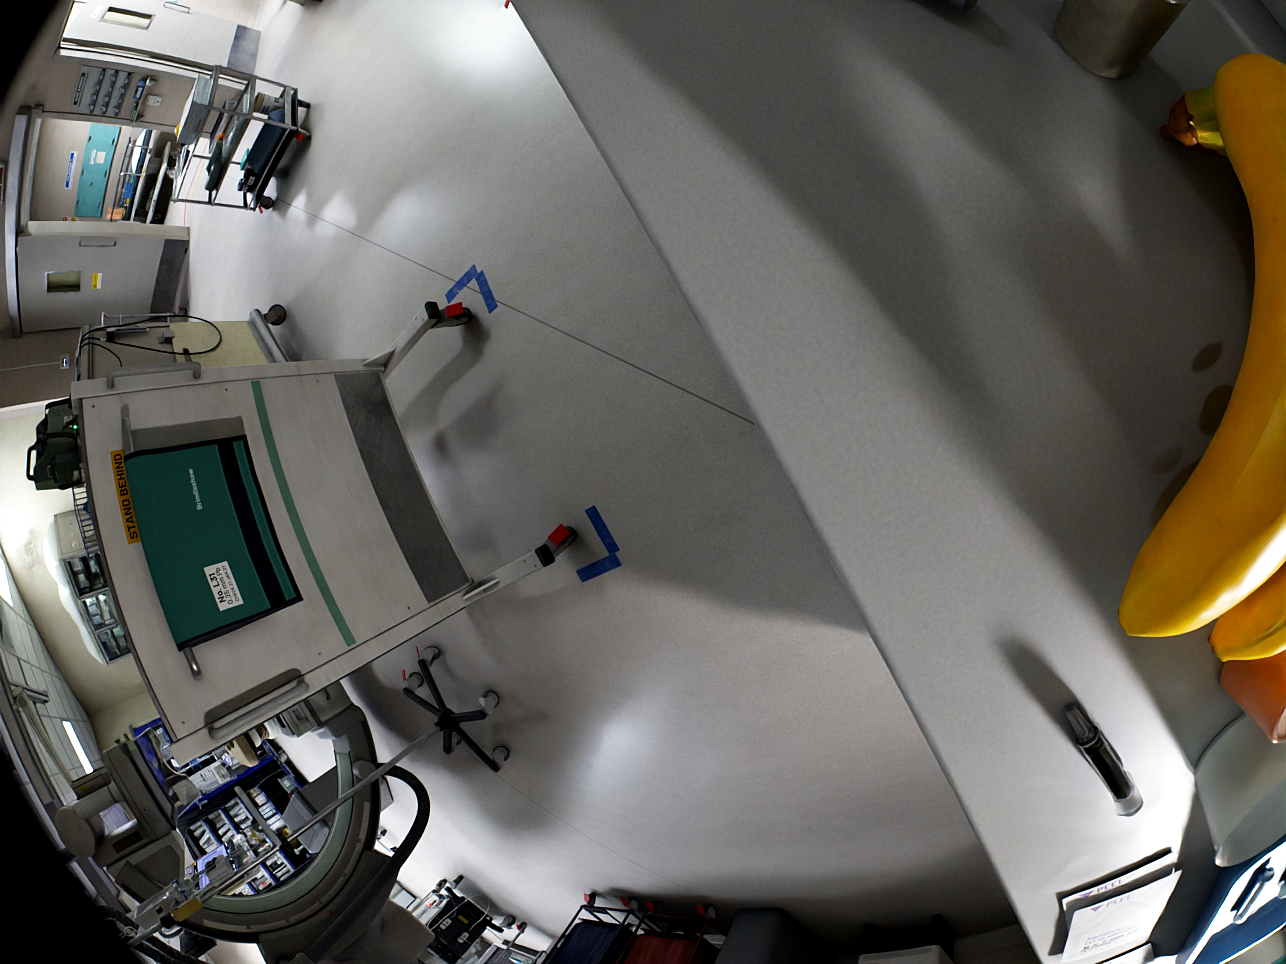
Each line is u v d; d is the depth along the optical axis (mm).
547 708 1436
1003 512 139
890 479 149
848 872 1200
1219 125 62
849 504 154
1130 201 112
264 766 2987
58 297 1209
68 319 1458
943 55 123
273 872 1865
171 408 562
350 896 983
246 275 1879
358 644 795
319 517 851
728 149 149
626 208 1112
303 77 1592
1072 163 117
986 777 150
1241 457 61
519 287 1231
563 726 1429
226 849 1138
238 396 743
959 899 1093
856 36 130
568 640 1347
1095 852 135
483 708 1422
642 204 160
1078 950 131
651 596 1233
